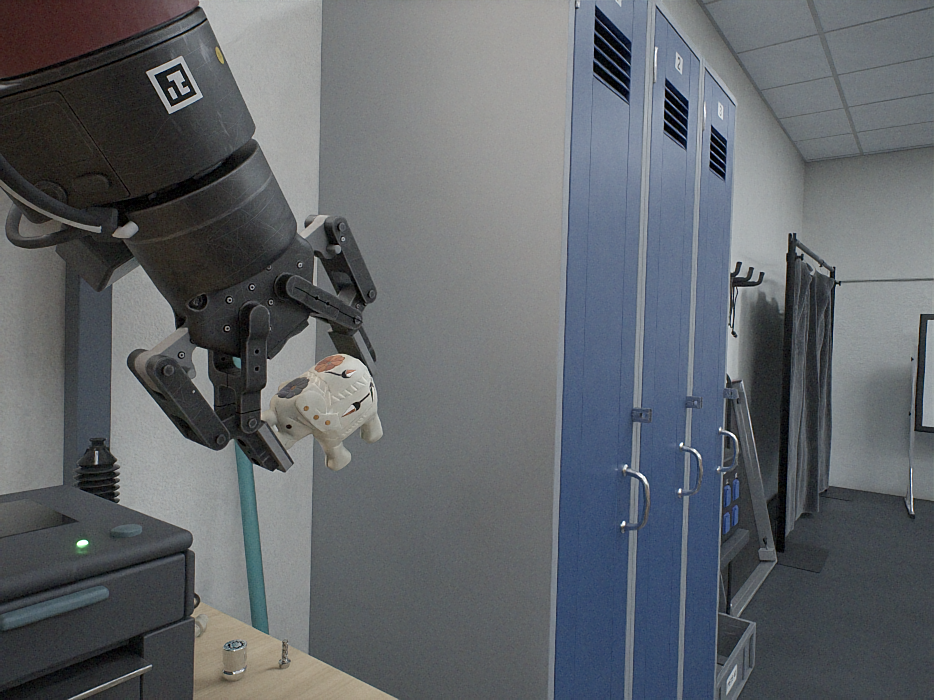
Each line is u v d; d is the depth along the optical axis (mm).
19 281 772
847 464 5208
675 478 1276
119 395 872
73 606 401
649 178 1101
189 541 476
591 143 908
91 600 410
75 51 220
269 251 291
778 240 4594
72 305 775
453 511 956
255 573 936
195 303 295
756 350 4140
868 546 3730
